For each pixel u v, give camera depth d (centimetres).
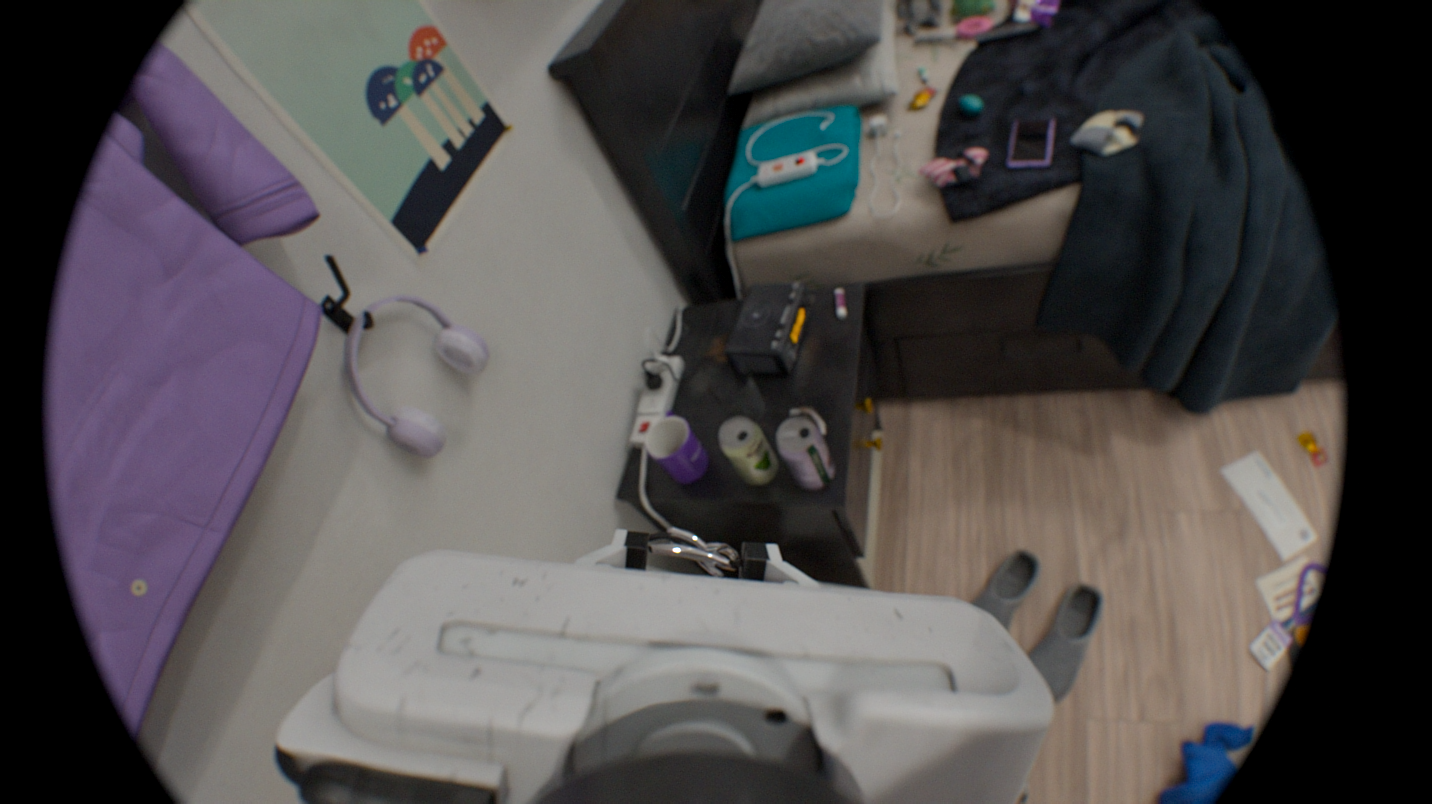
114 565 32.8
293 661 51.9
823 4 126.8
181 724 41.4
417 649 13.9
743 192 124.0
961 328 123.4
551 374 89.9
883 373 142.4
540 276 88.4
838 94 131.9
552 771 12.5
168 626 35.8
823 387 97.6
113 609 32.2
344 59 58.1
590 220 100.9
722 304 120.8
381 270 63.4
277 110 51.7
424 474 68.0
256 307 42.5
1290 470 103.5
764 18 141.0
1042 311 112.1
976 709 12.6
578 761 13.5
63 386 30.2
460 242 74.2
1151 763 88.4
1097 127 92.4
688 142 123.6
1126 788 88.0
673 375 105.3
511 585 17.3
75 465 30.6
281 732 12.1
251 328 42.4
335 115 57.6
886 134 127.3
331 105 57.1
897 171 118.2
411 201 67.1
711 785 8.6
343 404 58.9
